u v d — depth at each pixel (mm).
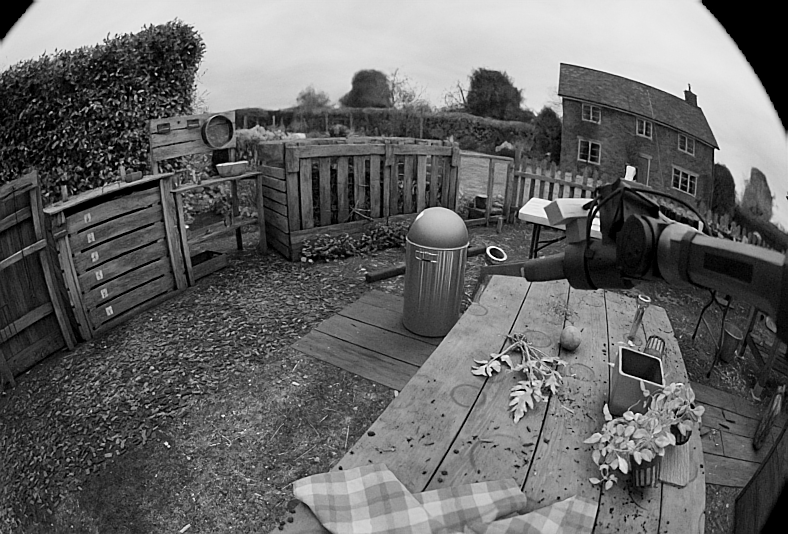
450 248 1862
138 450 1256
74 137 2293
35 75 1464
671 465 337
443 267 1909
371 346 2040
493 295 847
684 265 183
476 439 451
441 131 19650
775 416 688
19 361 1530
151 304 2431
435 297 1995
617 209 293
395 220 3656
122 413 1447
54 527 738
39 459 1018
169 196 2326
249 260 3308
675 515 262
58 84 1868
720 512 666
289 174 2875
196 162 9189
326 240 3313
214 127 2826
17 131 1680
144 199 2163
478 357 621
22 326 1510
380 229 3444
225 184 6061
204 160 9621
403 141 3452
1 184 1714
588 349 631
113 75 2346
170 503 1051
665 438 300
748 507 467
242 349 2003
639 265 245
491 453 427
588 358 604
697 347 1892
